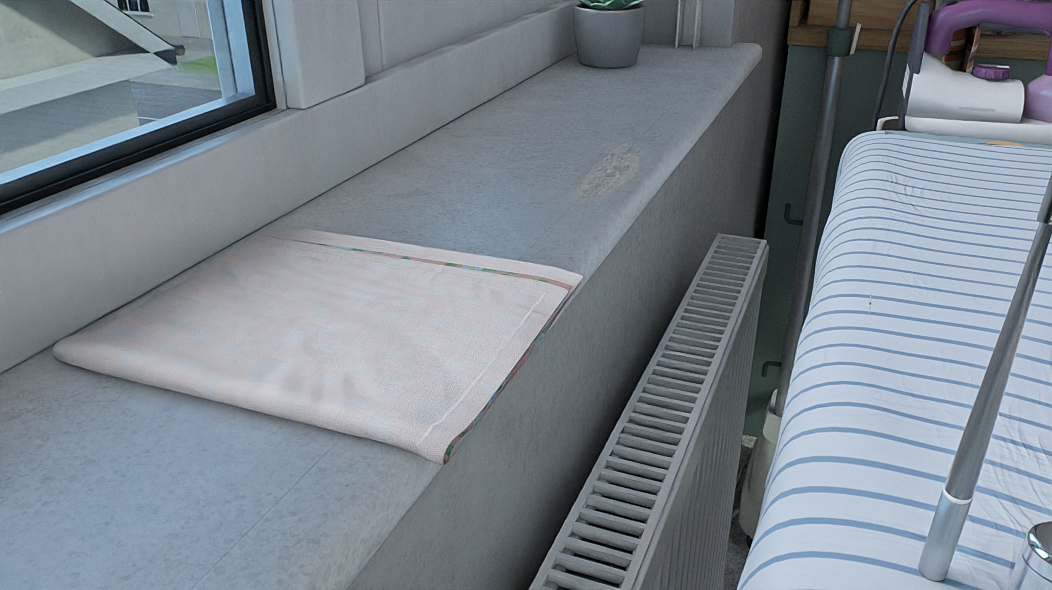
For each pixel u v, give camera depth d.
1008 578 0.348
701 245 1.149
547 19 0.963
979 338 0.523
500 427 0.531
